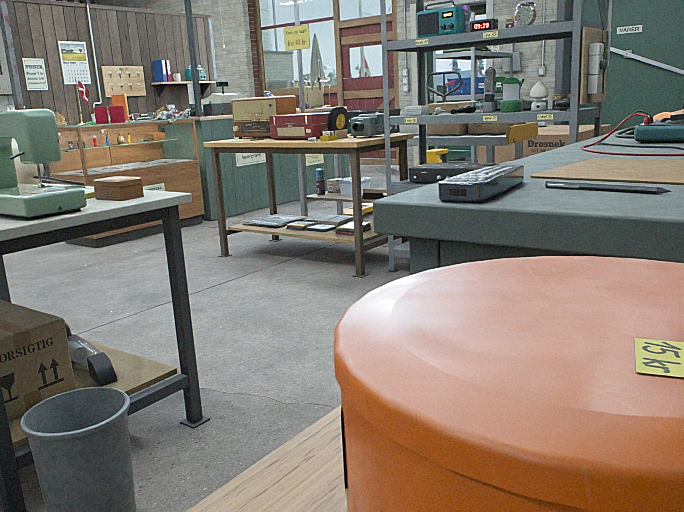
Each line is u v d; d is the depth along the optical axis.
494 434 0.139
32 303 3.519
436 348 0.182
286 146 3.763
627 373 0.160
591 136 5.321
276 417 2.102
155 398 1.940
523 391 0.153
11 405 1.741
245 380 2.395
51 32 6.283
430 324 0.201
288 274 3.825
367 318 0.213
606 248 0.587
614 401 0.146
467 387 0.158
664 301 0.210
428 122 3.398
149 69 7.237
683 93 6.815
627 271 0.246
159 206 1.839
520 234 0.634
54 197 1.617
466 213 0.664
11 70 6.021
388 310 0.217
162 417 2.144
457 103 3.962
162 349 2.747
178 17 7.484
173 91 7.536
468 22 3.415
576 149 1.184
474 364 0.170
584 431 0.136
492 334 0.190
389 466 0.166
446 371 0.166
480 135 4.067
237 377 2.425
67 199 1.646
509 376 0.162
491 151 3.827
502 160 5.253
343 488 0.253
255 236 4.962
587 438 0.134
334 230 4.037
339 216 4.307
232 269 4.011
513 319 0.201
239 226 4.338
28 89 6.156
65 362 1.858
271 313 3.137
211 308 3.264
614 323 0.193
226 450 1.918
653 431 0.134
